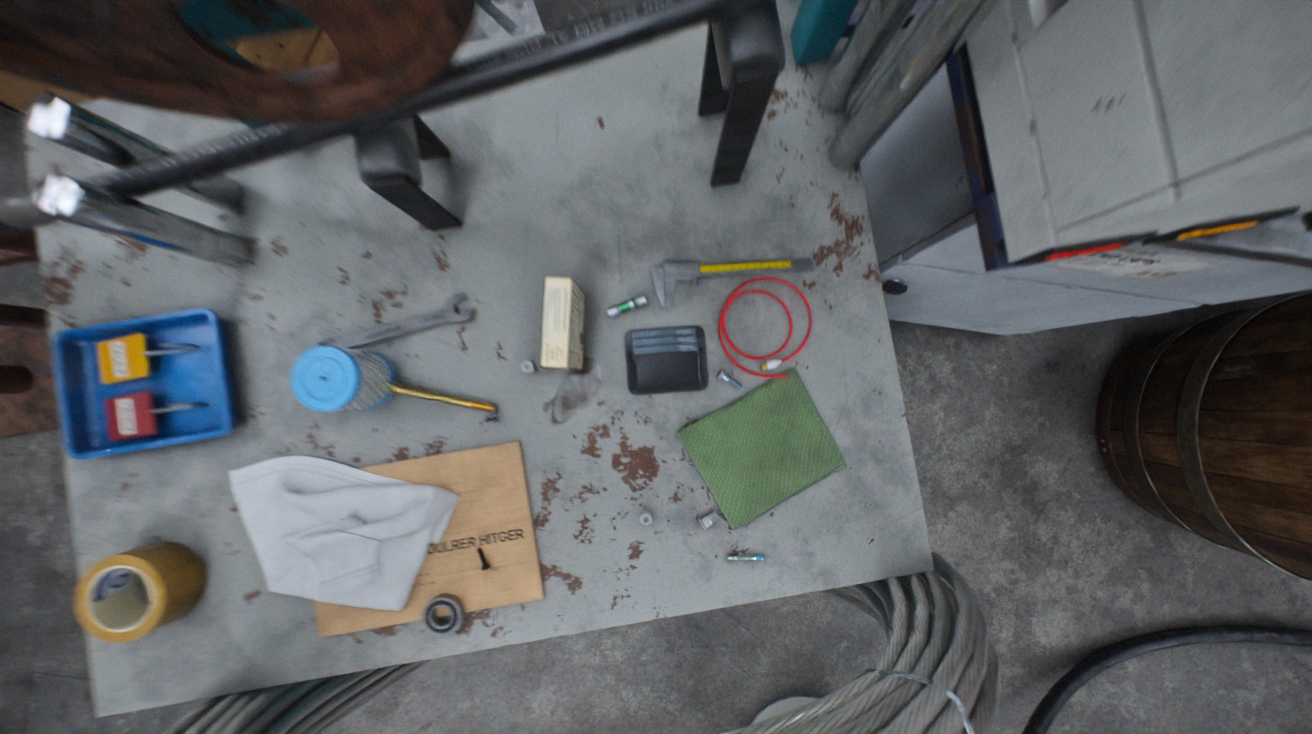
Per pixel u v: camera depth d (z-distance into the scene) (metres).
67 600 1.223
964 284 0.855
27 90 0.744
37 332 1.235
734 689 1.234
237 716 0.511
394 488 0.575
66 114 0.426
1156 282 0.715
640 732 1.227
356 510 0.577
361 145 0.458
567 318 0.514
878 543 0.596
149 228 0.482
